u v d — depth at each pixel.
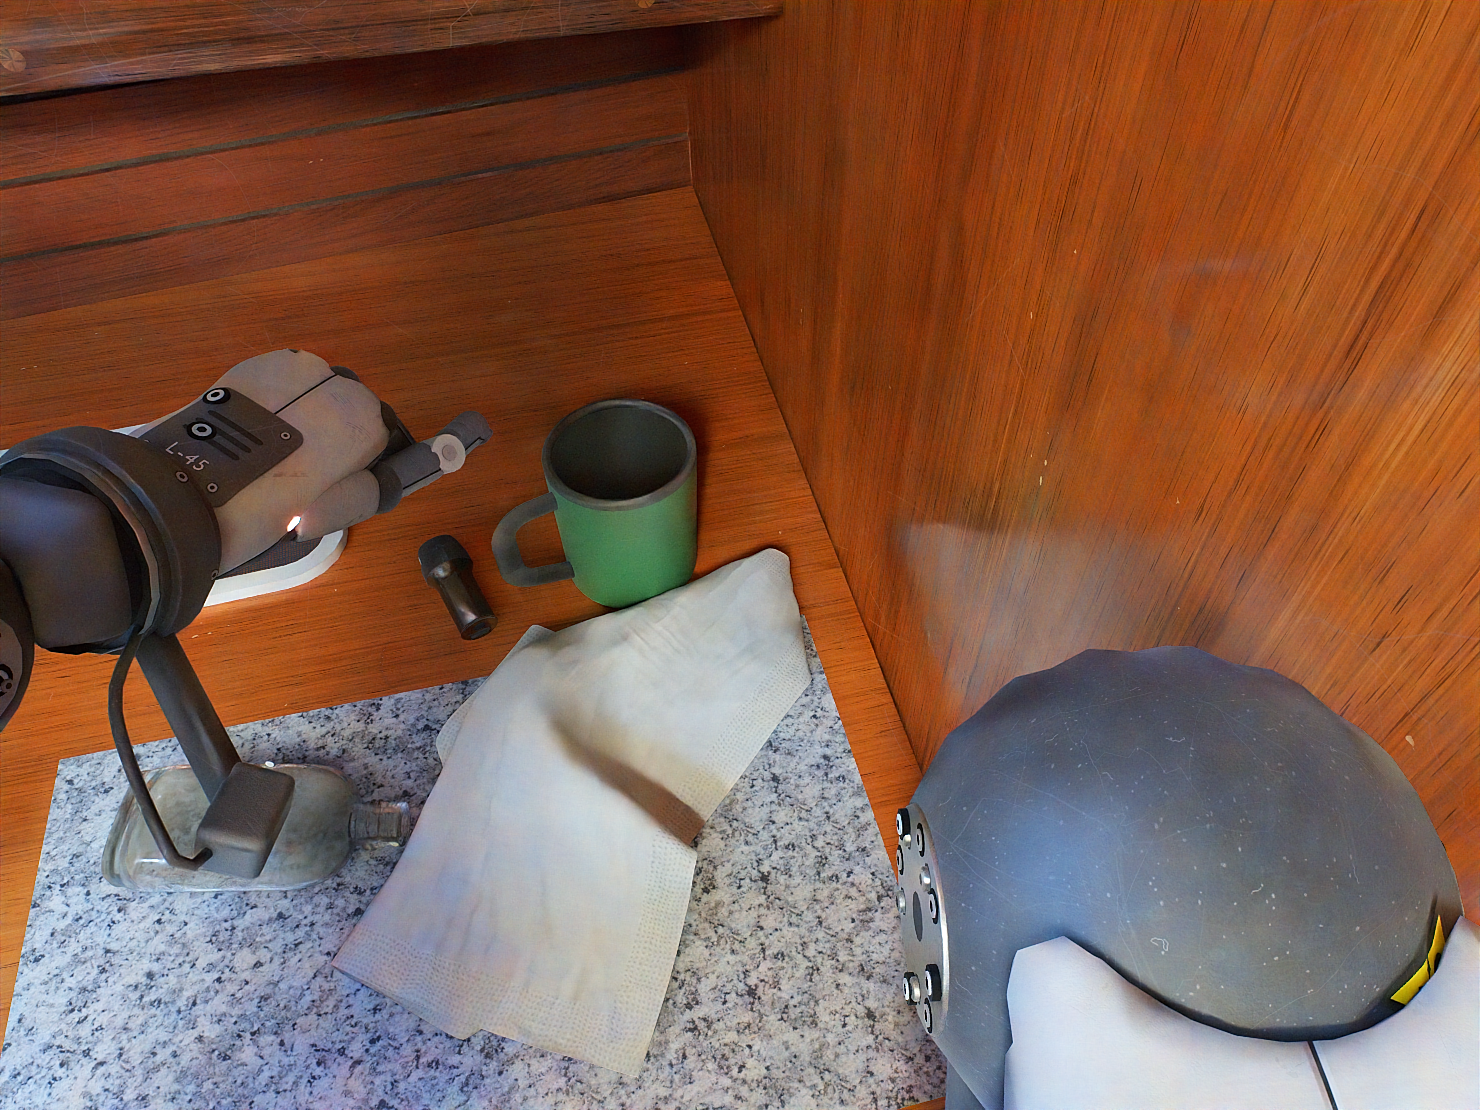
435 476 0.390
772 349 0.715
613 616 0.579
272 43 0.495
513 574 0.576
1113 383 0.293
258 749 0.551
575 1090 0.446
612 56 0.823
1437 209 0.180
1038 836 0.161
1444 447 0.187
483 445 0.700
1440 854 0.162
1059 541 0.343
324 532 0.357
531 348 0.765
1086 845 0.155
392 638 0.598
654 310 0.794
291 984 0.474
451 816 0.501
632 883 0.478
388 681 0.580
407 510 0.662
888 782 0.541
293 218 0.816
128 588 0.281
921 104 0.389
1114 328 0.287
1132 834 0.154
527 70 0.808
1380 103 0.187
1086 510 0.321
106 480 0.284
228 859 0.282
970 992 0.165
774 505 0.665
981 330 0.373
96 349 0.763
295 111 0.770
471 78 0.797
